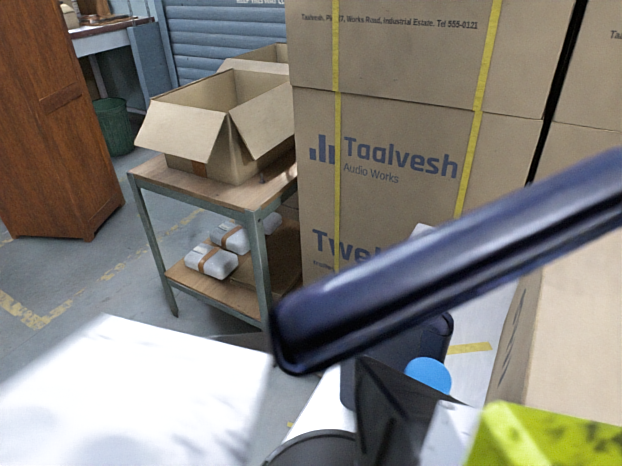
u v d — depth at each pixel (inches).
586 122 22.78
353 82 28.95
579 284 9.70
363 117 30.10
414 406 2.80
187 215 82.40
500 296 20.06
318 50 29.06
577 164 2.94
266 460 8.54
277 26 83.80
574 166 2.92
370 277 2.60
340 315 2.53
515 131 25.01
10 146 65.30
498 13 22.22
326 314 2.55
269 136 40.78
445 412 2.00
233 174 41.20
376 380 3.48
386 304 2.57
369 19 26.08
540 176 25.63
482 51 23.66
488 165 27.04
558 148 24.23
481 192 28.29
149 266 69.33
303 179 36.42
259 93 51.54
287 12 28.75
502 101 24.50
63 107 67.56
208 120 37.97
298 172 36.28
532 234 2.70
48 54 63.51
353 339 2.47
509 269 2.59
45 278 67.63
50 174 67.68
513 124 24.86
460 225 2.73
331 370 16.95
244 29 88.25
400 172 30.83
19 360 53.64
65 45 67.26
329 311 2.55
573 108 22.78
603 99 21.78
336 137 32.22
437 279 2.61
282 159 46.72
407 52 25.93
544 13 21.15
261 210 38.71
